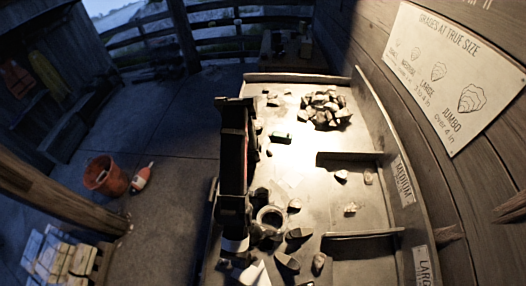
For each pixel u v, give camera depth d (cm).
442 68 36.7
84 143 221.9
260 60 163.2
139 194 165.2
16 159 53.8
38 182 64.4
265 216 62.2
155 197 162.8
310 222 59.5
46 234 101.8
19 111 133.0
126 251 128.1
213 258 53.7
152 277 115.6
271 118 92.4
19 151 136.4
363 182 68.3
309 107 91.2
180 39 251.3
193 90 272.0
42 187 66.7
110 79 311.7
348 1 99.2
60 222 140.5
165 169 183.1
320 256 49.0
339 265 50.2
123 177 165.6
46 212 70.4
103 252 116.6
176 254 129.1
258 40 276.7
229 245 33.1
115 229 128.2
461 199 30.6
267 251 54.5
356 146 78.0
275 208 59.4
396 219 54.4
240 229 35.8
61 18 163.8
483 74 23.1
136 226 143.7
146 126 229.3
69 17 177.5
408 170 51.1
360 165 73.4
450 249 30.5
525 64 12.2
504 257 14.8
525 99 13.6
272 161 76.5
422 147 48.9
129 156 197.9
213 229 59.7
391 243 51.5
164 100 263.7
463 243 26.8
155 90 287.4
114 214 131.8
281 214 59.2
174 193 165.1
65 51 192.0
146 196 163.6
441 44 35.1
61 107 205.4
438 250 34.7
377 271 46.5
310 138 82.7
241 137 34.8
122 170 185.2
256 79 113.4
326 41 167.4
